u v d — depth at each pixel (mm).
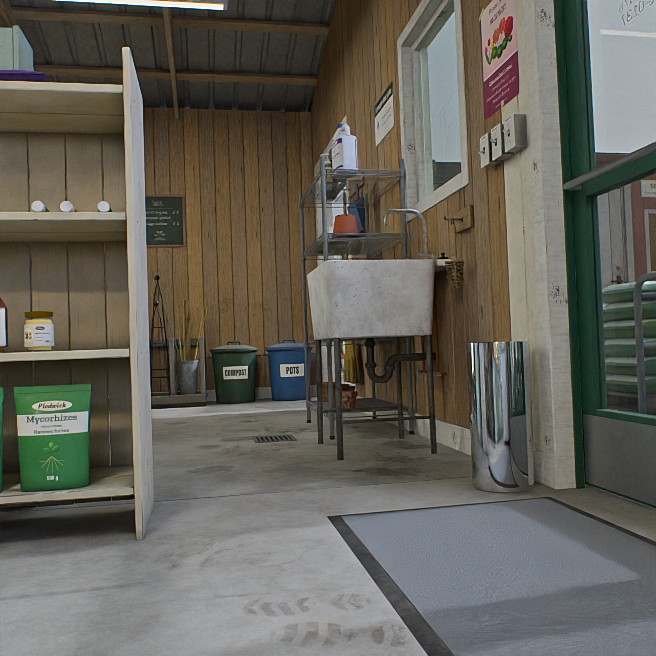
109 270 2006
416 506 1914
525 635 1040
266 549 1556
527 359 2081
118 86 1695
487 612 1134
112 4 4984
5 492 1653
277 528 1733
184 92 6046
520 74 2212
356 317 2748
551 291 2073
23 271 1959
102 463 1985
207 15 5175
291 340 6003
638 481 1807
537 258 2127
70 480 1666
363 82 4316
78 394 1707
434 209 3074
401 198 3452
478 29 2530
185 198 6114
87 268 1994
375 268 2757
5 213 1633
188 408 5418
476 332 2642
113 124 1931
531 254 2179
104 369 1995
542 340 2111
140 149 1931
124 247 2017
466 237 2712
